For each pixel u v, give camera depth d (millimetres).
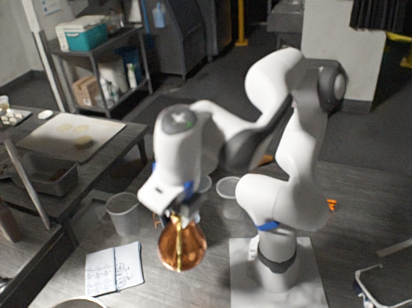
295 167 850
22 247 1193
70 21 3468
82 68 3761
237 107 3875
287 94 707
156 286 1075
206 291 1048
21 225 1288
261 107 745
